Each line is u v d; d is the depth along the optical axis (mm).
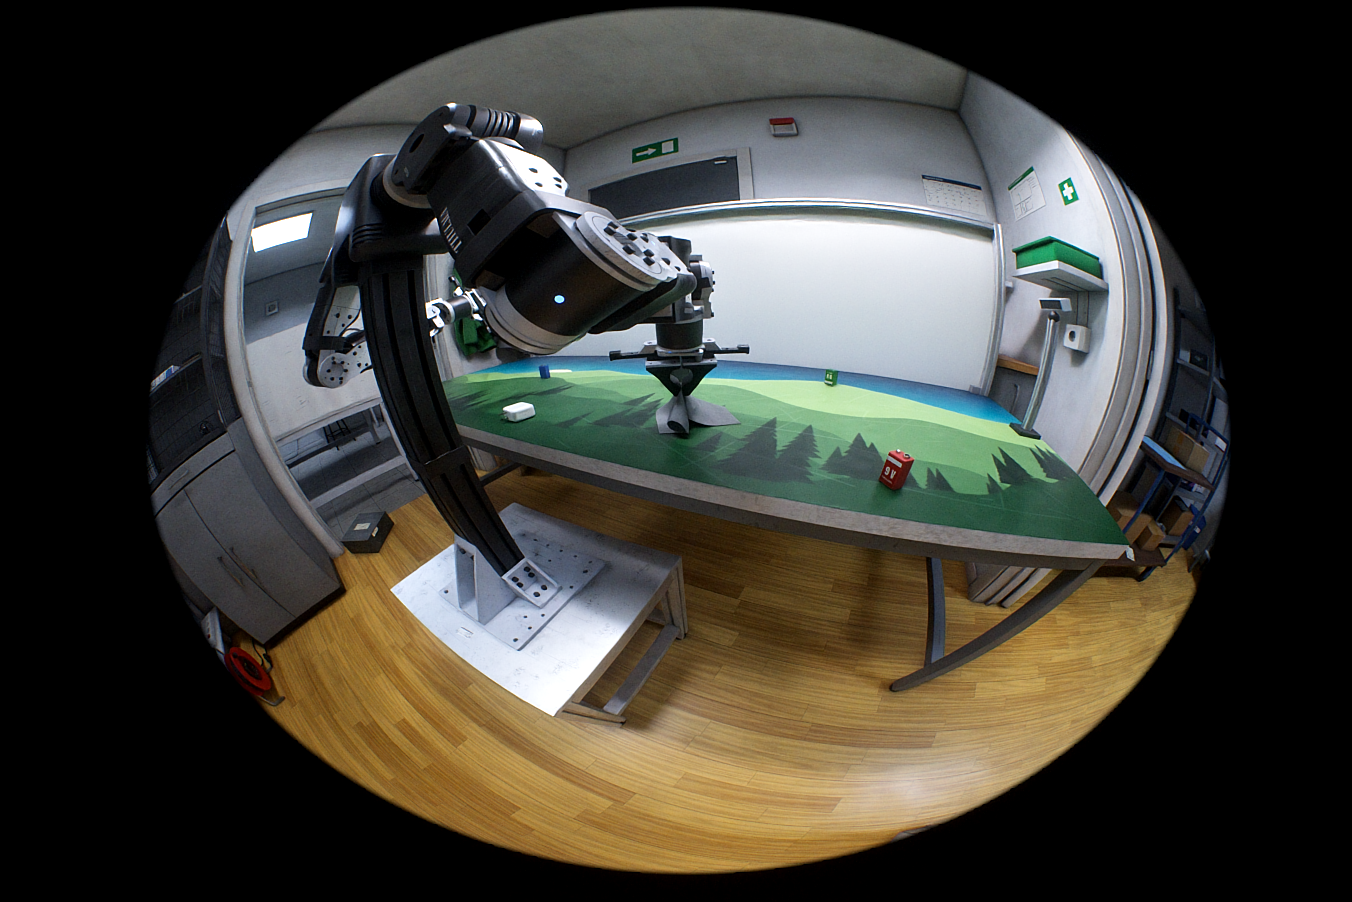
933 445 401
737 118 785
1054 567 191
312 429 909
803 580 956
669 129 941
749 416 522
